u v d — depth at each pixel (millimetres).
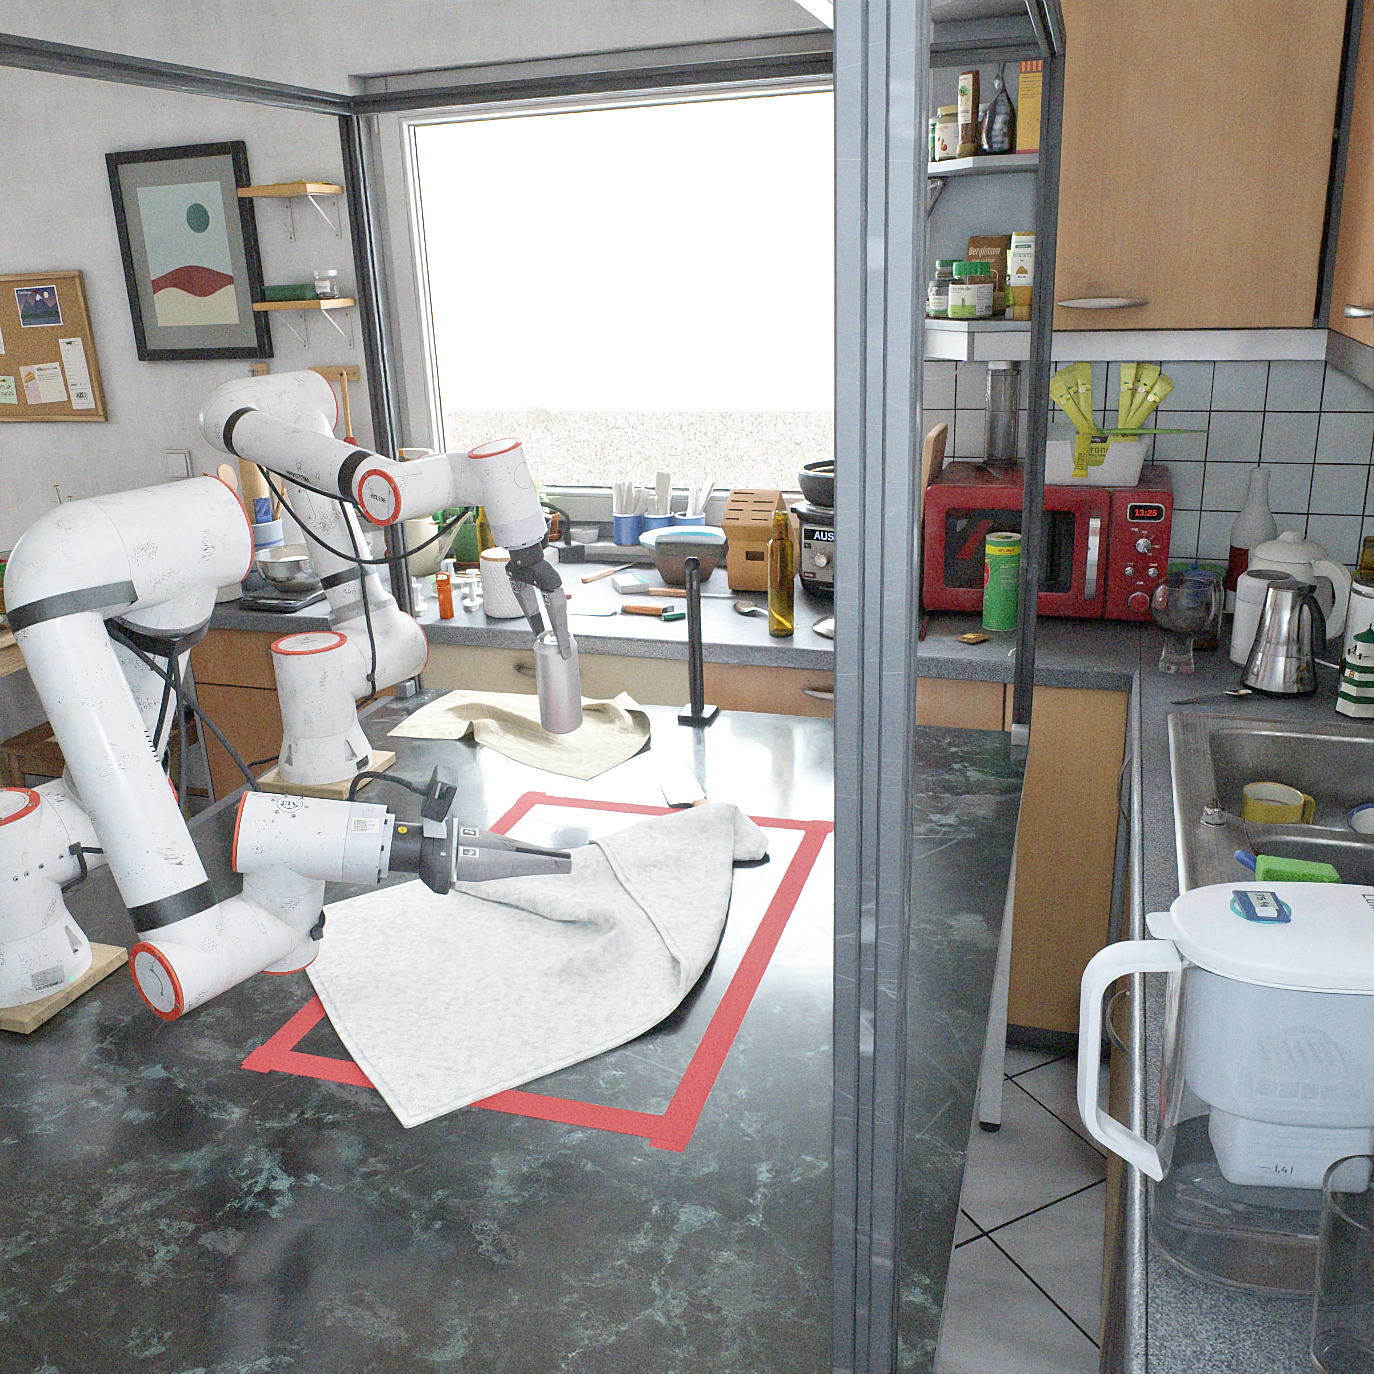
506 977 1418
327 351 3112
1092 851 2268
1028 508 1927
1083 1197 2123
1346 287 1926
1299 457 2463
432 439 3155
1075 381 2419
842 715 504
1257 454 2487
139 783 1136
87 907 1619
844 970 543
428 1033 1319
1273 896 820
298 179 2986
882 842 517
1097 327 2217
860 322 452
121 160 3101
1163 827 1550
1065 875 2300
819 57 1810
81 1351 940
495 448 1729
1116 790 2052
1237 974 778
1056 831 2278
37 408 3461
